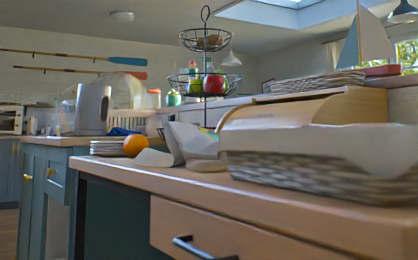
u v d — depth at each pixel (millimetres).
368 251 341
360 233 349
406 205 391
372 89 978
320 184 453
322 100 941
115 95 6527
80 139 1401
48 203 1680
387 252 326
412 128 378
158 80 6952
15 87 5790
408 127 378
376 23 1139
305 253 409
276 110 1026
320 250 393
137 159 899
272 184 533
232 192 518
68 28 5965
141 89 6770
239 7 5552
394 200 382
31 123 5344
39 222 1751
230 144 590
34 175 1972
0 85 5695
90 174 1182
